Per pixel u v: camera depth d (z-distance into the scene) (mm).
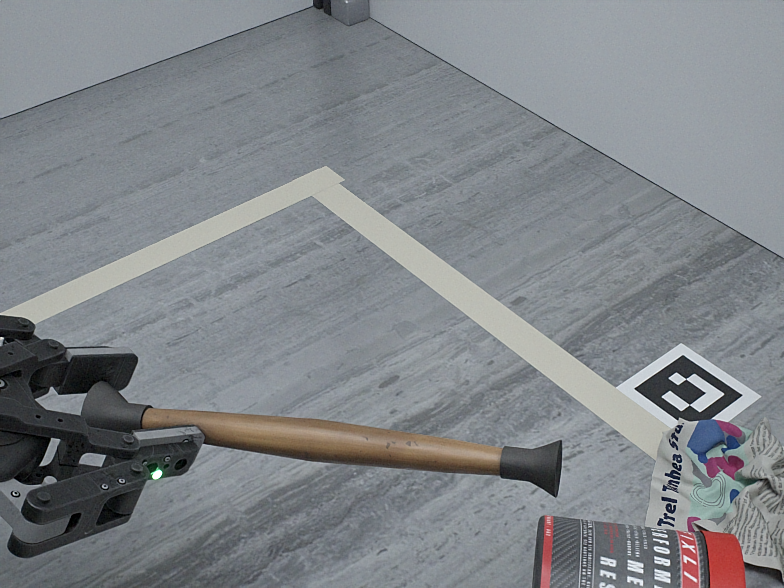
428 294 770
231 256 808
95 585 594
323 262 800
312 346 733
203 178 886
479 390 698
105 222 844
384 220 837
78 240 827
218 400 697
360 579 593
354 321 751
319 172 888
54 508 406
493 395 694
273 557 605
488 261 796
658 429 669
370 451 476
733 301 757
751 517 600
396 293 772
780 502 609
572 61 881
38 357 488
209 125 947
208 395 700
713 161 804
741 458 631
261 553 607
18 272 800
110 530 622
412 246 812
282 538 614
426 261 798
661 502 622
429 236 821
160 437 477
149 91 993
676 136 824
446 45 1009
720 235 813
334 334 741
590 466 648
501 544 608
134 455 462
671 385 697
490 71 972
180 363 723
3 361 465
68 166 904
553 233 820
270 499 636
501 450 467
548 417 679
